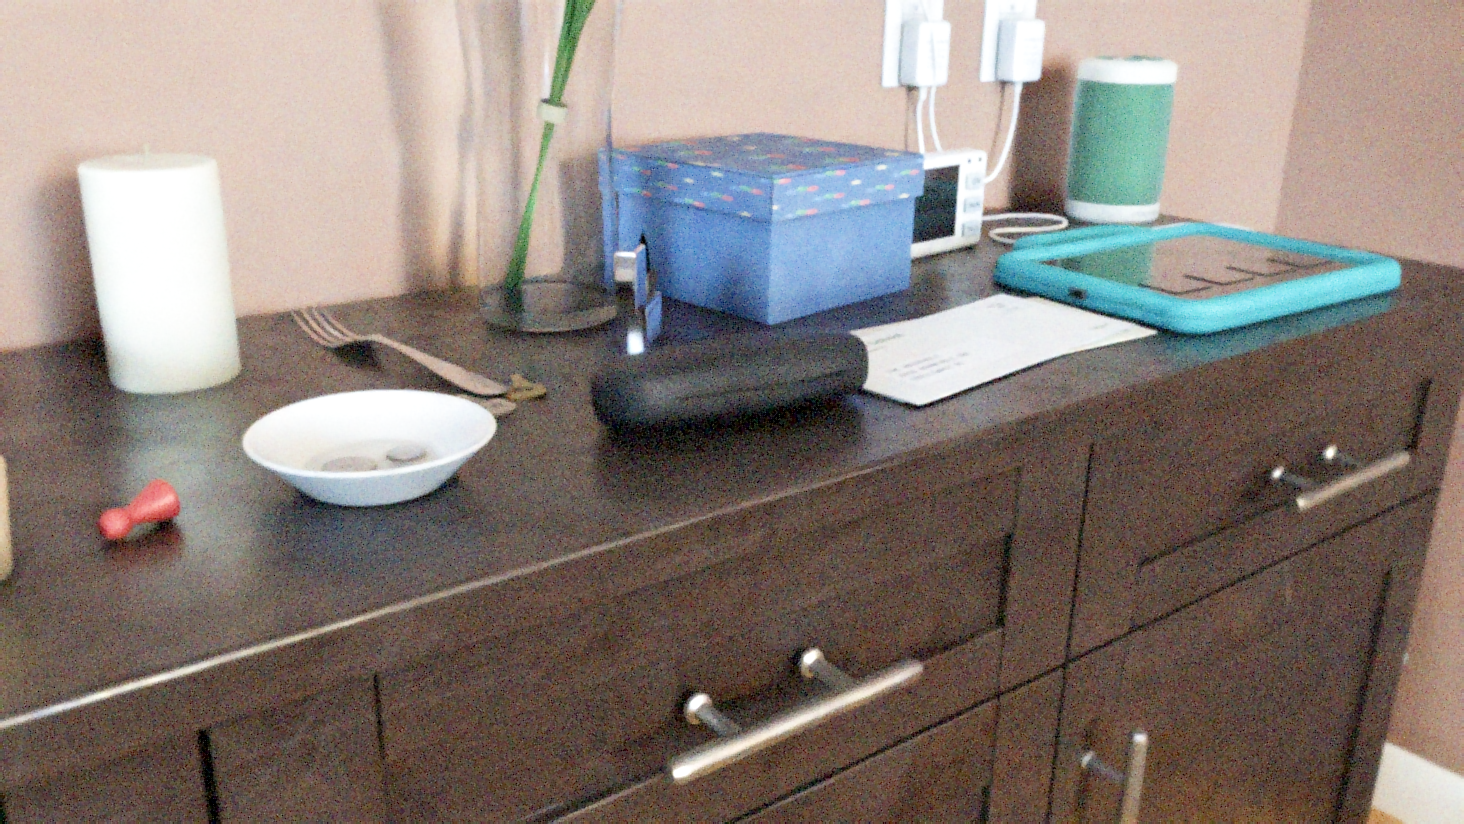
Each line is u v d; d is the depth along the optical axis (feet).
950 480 2.117
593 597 1.715
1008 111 4.132
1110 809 2.904
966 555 2.305
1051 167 4.342
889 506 2.042
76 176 2.515
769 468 1.960
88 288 2.585
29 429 2.065
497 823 1.801
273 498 1.819
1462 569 4.989
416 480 1.758
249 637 1.445
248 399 2.224
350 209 2.875
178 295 2.202
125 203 2.130
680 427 2.063
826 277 2.842
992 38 3.969
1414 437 3.358
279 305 2.836
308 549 1.663
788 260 2.735
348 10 2.751
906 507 2.129
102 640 1.433
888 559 2.138
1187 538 2.780
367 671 1.531
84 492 1.827
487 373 2.389
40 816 1.375
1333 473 3.134
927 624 2.290
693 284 2.884
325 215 2.844
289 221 2.798
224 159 2.678
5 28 2.374
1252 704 3.213
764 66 3.478
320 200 2.827
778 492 1.882
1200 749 3.102
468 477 1.905
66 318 2.575
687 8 3.276
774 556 1.967
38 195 2.484
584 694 1.835
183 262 2.193
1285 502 2.999
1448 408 3.400
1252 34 4.856
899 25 3.716
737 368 2.071
